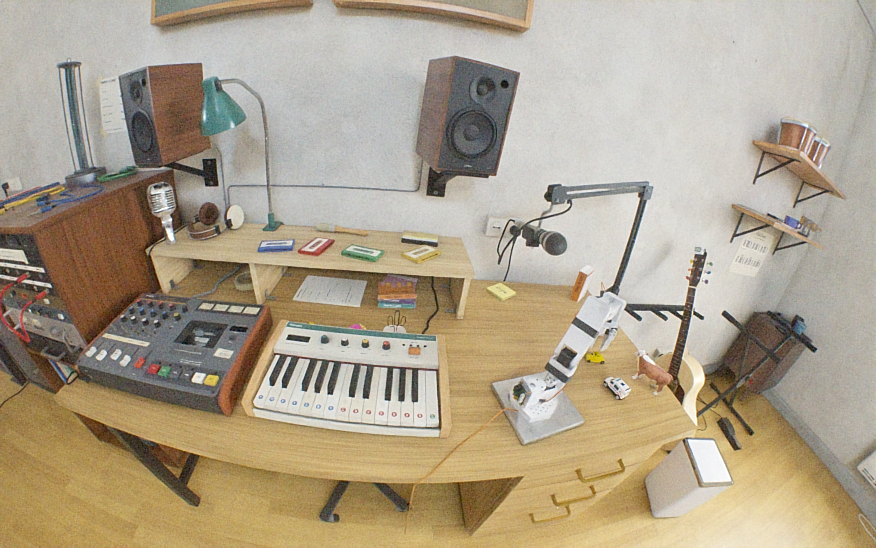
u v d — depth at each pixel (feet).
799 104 2.535
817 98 2.434
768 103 2.588
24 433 1.833
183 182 2.692
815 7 1.634
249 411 1.523
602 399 2.070
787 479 2.834
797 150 2.201
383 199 3.098
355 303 2.814
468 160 2.179
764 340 4.427
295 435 1.538
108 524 1.673
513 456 1.617
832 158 3.007
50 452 1.902
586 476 1.949
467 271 2.549
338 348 1.990
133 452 1.676
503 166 3.024
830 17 1.637
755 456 3.462
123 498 2.028
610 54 2.430
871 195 2.486
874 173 2.352
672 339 4.798
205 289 2.610
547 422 1.814
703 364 5.531
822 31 1.810
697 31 2.199
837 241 3.371
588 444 1.701
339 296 2.877
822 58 2.053
